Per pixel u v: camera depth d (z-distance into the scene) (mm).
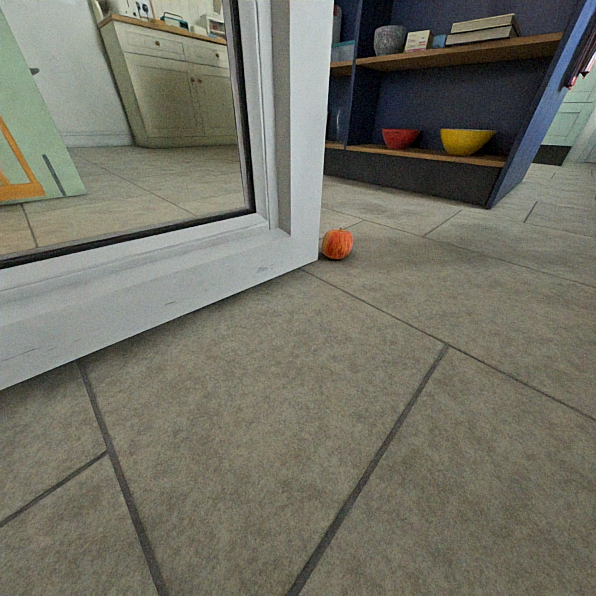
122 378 313
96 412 279
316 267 561
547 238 741
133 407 283
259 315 419
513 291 500
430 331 398
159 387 304
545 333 401
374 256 614
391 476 235
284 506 214
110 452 247
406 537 201
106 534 197
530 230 794
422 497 222
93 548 191
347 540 199
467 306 455
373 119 1341
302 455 247
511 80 953
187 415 277
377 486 228
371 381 319
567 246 695
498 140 1045
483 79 1004
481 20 772
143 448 248
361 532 203
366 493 224
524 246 688
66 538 195
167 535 198
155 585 178
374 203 1006
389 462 244
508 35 754
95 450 246
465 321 421
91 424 266
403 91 1209
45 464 235
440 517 211
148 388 303
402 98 1223
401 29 987
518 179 1276
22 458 238
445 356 357
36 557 186
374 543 197
